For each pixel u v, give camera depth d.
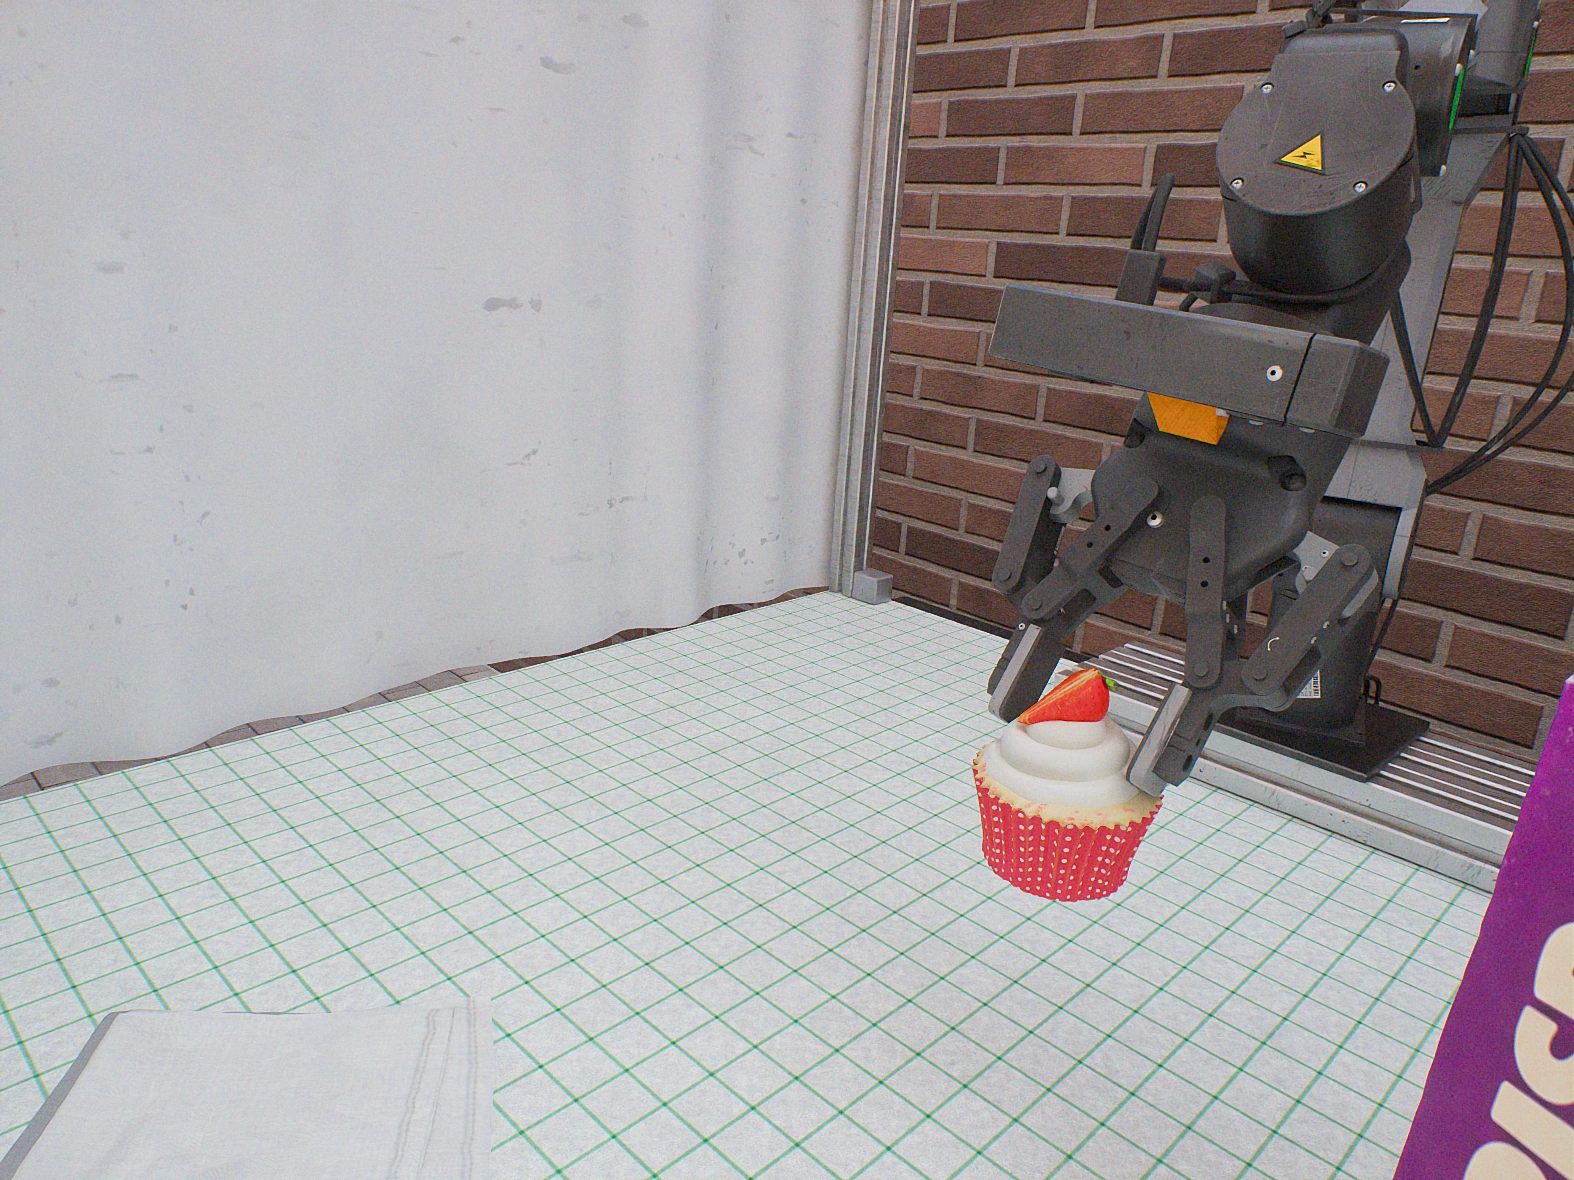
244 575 0.711
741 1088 0.449
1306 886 0.626
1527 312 1.112
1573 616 1.127
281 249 0.668
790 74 0.918
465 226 0.759
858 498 1.054
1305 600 0.368
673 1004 0.496
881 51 0.950
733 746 0.751
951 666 0.922
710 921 0.558
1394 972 0.553
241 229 0.654
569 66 0.771
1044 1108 0.449
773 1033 0.482
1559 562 1.128
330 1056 0.440
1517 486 1.143
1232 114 0.368
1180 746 0.378
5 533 0.618
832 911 0.573
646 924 0.552
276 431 0.696
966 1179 0.413
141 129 0.603
